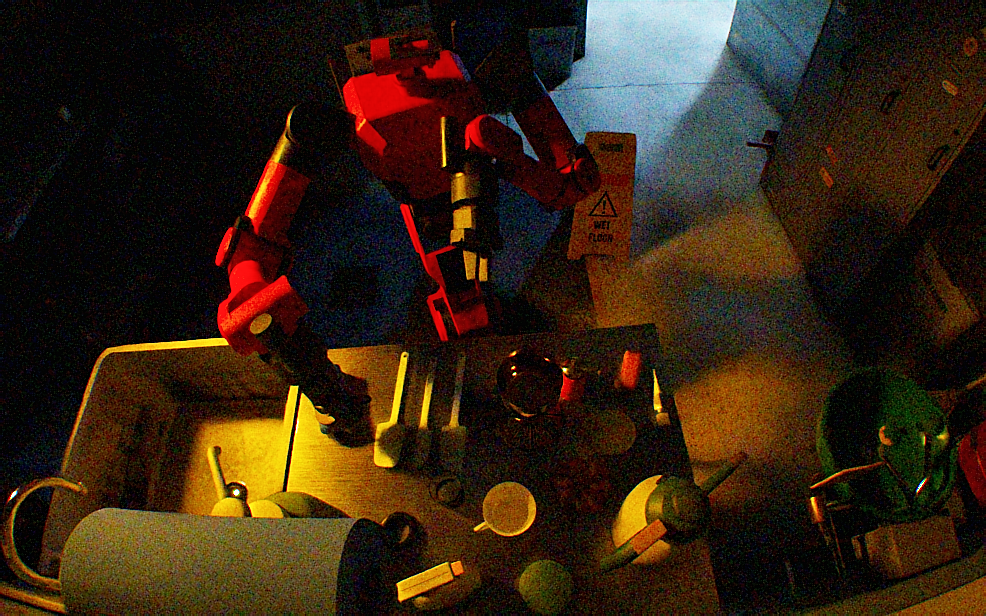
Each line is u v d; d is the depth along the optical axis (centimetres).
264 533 34.4
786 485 157.5
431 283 182.6
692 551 61.6
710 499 158.5
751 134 270.9
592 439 80.2
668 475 62.5
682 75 312.5
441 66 90.9
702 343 194.3
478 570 77.1
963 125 109.4
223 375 119.9
